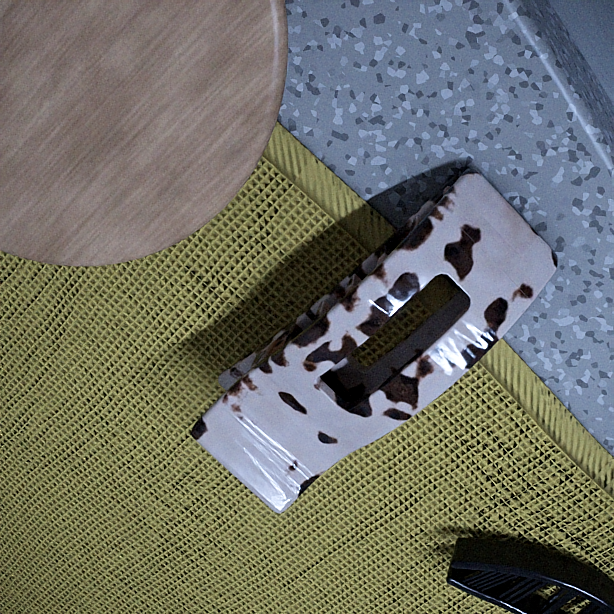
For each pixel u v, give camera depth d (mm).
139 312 362
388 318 292
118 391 382
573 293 316
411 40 292
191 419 379
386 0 289
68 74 249
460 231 292
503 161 302
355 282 303
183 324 359
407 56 295
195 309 355
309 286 338
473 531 368
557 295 317
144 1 236
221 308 352
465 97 296
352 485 373
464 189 295
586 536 356
